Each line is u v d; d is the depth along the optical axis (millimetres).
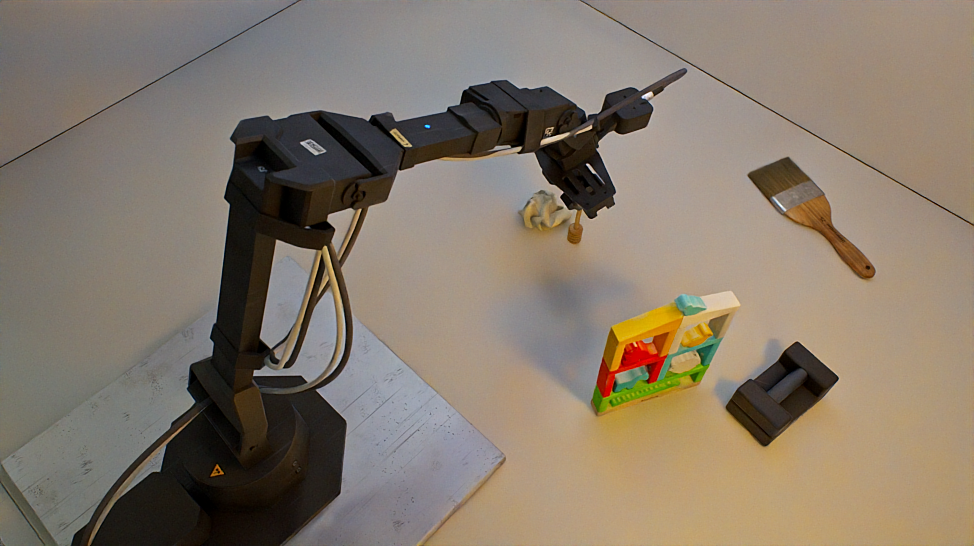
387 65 1292
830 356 989
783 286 1049
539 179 1154
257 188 586
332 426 904
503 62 1298
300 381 937
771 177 1142
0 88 1091
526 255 1076
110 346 992
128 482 746
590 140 895
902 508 881
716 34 1224
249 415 740
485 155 784
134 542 786
